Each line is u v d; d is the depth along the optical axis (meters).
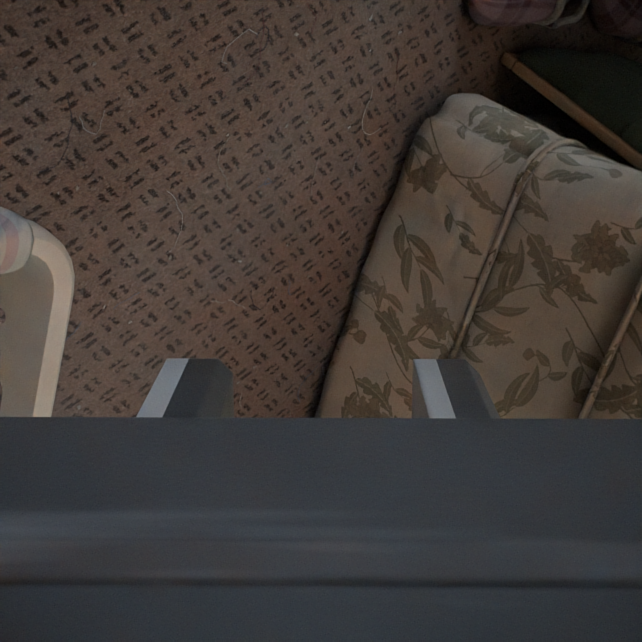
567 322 1.493
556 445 0.104
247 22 1.298
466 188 1.564
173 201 1.339
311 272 1.598
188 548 0.089
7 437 0.106
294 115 1.426
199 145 1.329
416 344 1.627
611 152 1.747
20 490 0.097
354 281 1.686
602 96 1.640
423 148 1.596
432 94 1.620
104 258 1.299
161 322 1.418
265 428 0.108
